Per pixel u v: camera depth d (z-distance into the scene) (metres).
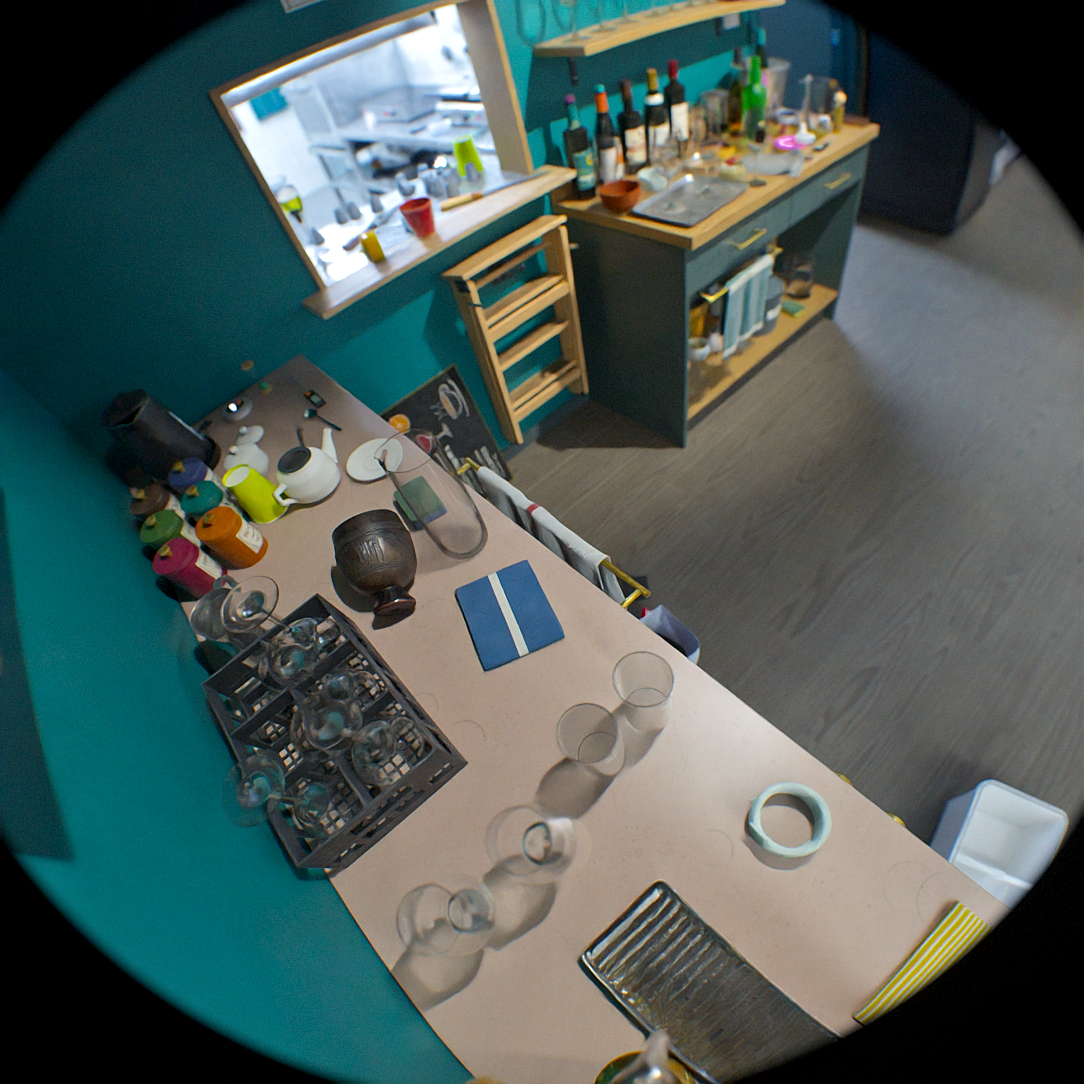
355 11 0.998
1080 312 2.110
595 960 0.532
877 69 2.173
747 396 2.200
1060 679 1.330
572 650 0.777
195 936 0.391
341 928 0.584
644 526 1.933
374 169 3.615
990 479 1.744
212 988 0.350
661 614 1.399
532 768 0.693
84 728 0.488
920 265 2.497
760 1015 0.465
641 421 2.198
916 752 1.332
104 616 0.698
